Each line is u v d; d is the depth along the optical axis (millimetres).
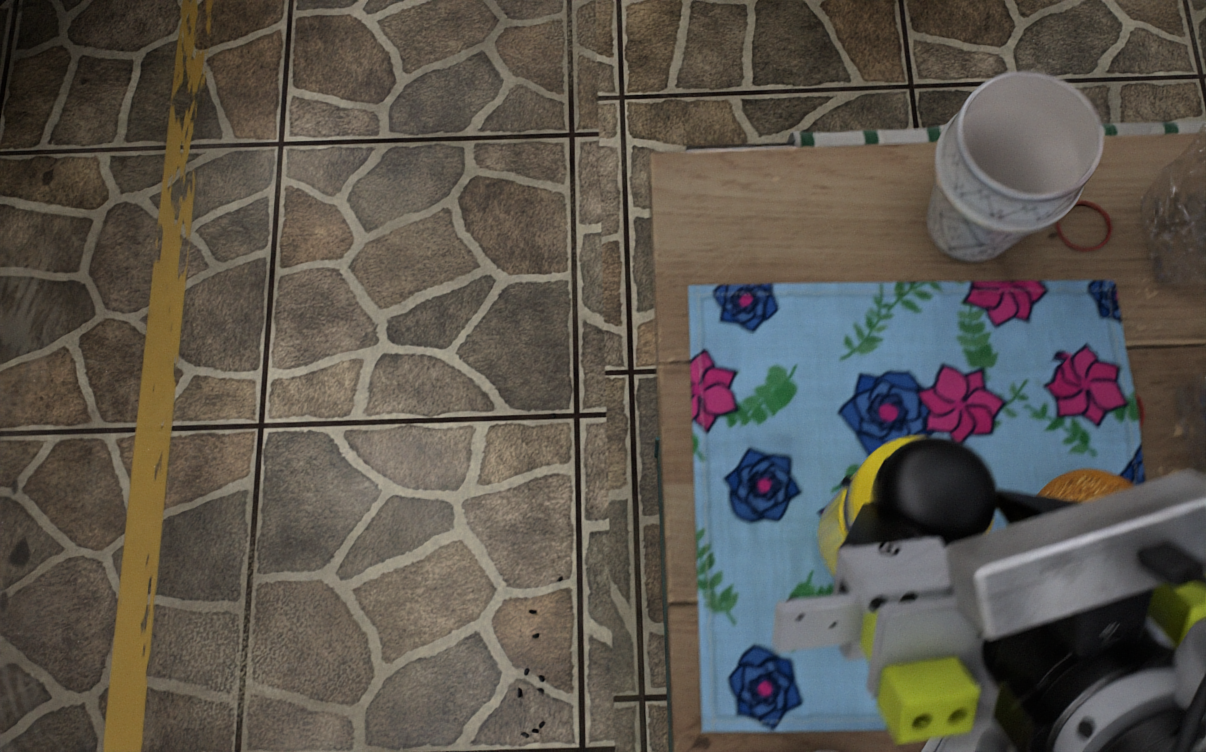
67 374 1560
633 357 1554
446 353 1560
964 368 651
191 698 1423
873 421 642
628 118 1670
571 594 1455
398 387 1546
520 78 1694
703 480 633
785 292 667
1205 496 346
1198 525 345
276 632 1447
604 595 1454
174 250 1616
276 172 1652
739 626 608
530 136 1663
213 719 1415
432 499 1497
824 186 689
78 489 1510
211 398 1546
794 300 666
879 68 1688
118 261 1612
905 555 421
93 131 1678
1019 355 652
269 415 1537
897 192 687
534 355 1557
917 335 657
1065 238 673
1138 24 1703
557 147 1657
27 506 1503
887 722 401
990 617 342
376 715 1413
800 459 636
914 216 682
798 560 618
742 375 652
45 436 1533
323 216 1629
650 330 1566
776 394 648
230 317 1582
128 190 1647
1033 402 643
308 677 1429
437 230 1619
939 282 667
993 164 661
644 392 1538
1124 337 656
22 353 1571
